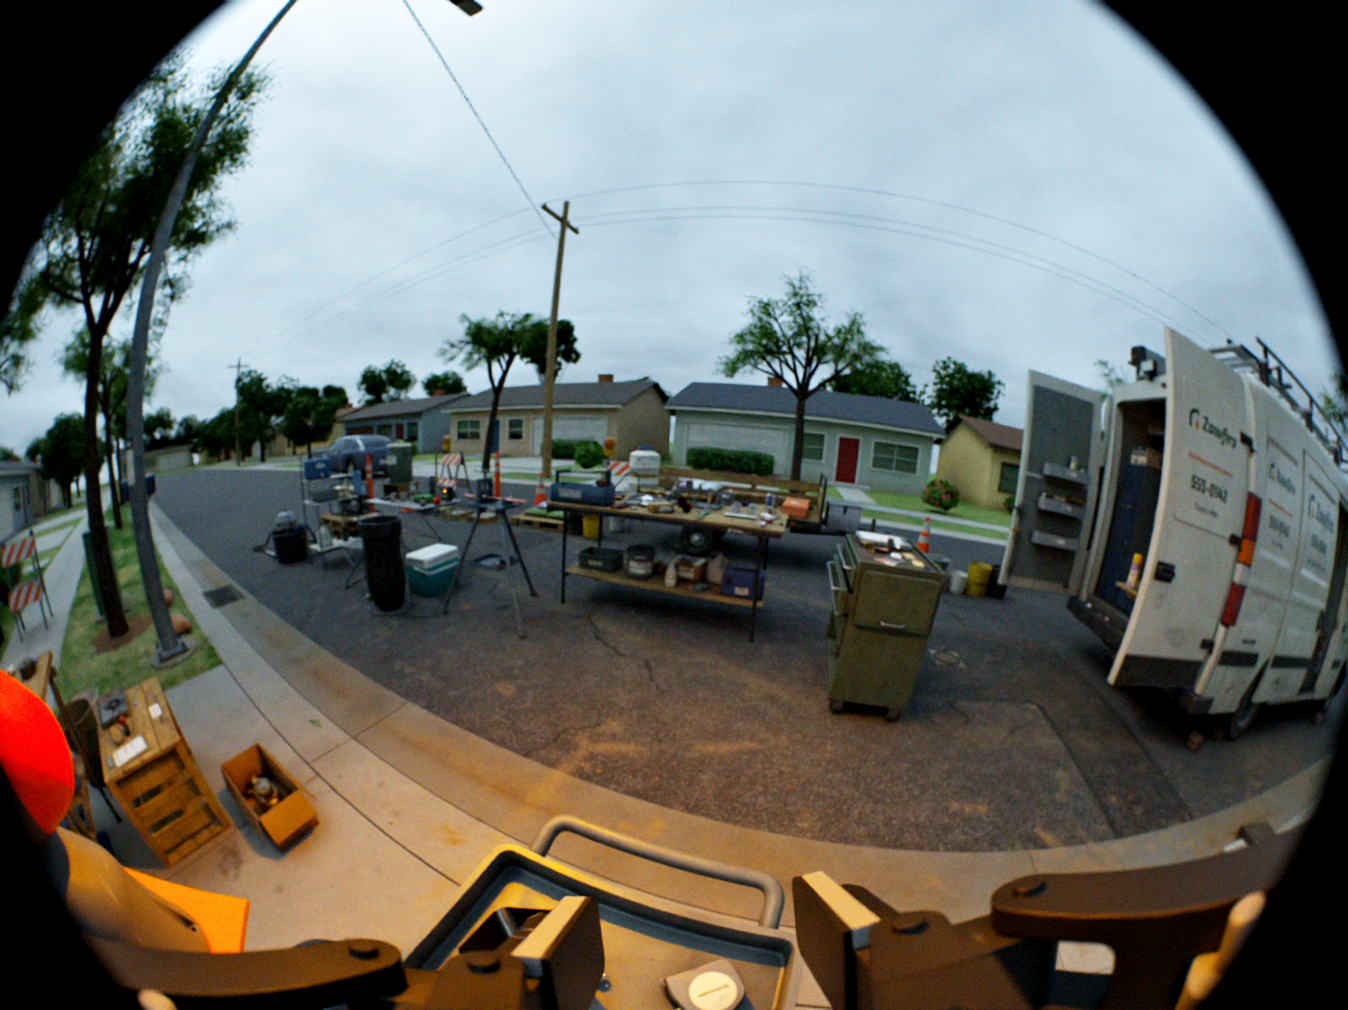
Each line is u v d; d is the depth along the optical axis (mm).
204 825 717
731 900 1083
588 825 524
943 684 2386
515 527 5999
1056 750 1562
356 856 975
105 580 1292
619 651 2754
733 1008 272
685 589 3214
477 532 5586
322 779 1260
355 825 1104
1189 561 1017
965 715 2030
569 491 3182
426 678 2183
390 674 2150
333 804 1157
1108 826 933
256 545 4185
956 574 4322
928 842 1220
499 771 1598
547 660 2561
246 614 2434
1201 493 916
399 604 3101
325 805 1136
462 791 1444
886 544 2243
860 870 1155
